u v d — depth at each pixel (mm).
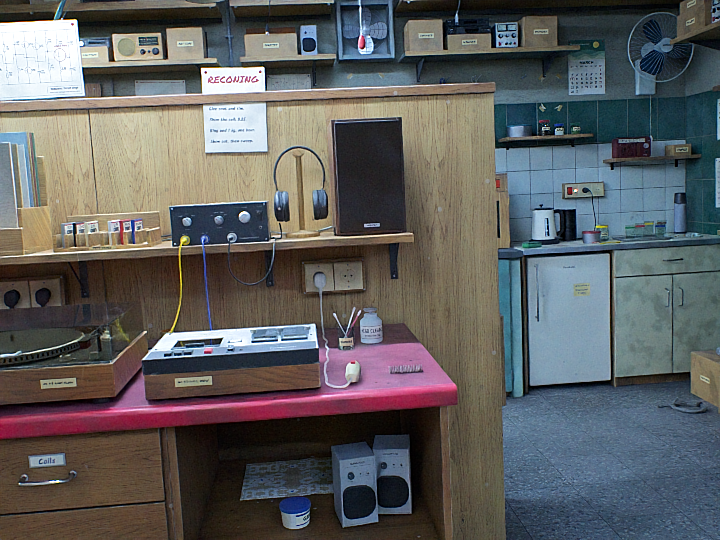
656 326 4211
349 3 4255
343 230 1901
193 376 1461
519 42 4326
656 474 2992
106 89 4315
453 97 2120
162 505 1479
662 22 4282
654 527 2545
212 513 1804
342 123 1870
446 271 2177
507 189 4166
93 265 2085
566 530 2556
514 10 4445
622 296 4173
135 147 2058
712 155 4365
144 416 1422
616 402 3965
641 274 4168
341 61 4354
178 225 1842
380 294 2167
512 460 3218
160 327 2121
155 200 2080
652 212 4687
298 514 1692
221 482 1995
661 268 4174
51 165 2044
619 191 4653
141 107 2048
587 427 3593
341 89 2084
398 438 1790
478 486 2262
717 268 4204
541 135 4451
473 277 2186
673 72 4601
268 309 2143
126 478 1466
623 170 4640
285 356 1472
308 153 2102
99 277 2090
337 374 1615
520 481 2990
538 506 2754
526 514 2693
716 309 4231
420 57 4279
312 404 1447
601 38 4537
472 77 4475
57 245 1857
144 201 2077
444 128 2128
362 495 1682
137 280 2100
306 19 4347
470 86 2115
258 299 2137
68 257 1813
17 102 2012
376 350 1833
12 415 1426
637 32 4552
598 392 4164
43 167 1992
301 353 1474
